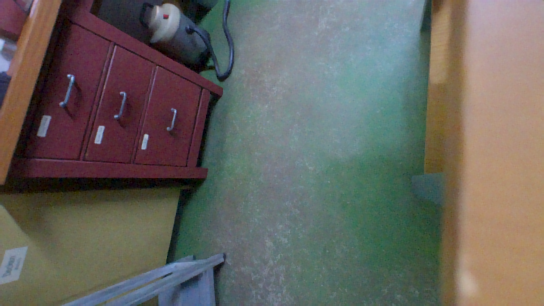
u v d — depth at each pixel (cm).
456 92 11.4
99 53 78.2
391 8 85.8
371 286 71.2
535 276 8.0
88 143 77.4
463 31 11.1
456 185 10.4
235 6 146.9
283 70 111.3
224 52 143.6
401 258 68.2
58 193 78.3
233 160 118.9
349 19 95.5
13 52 83.0
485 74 10.0
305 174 92.7
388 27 85.0
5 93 63.3
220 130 130.2
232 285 102.8
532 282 8.1
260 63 122.0
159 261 115.9
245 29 135.8
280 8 121.6
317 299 79.9
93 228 88.3
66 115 71.3
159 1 149.4
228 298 102.6
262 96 116.1
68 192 80.8
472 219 9.3
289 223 92.4
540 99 8.9
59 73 69.2
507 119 9.3
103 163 81.2
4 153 57.2
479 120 9.8
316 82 98.7
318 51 101.4
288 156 99.3
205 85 123.1
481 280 8.8
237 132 121.5
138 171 92.8
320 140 91.9
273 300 89.6
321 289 79.8
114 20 126.3
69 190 82.4
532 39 9.3
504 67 9.7
